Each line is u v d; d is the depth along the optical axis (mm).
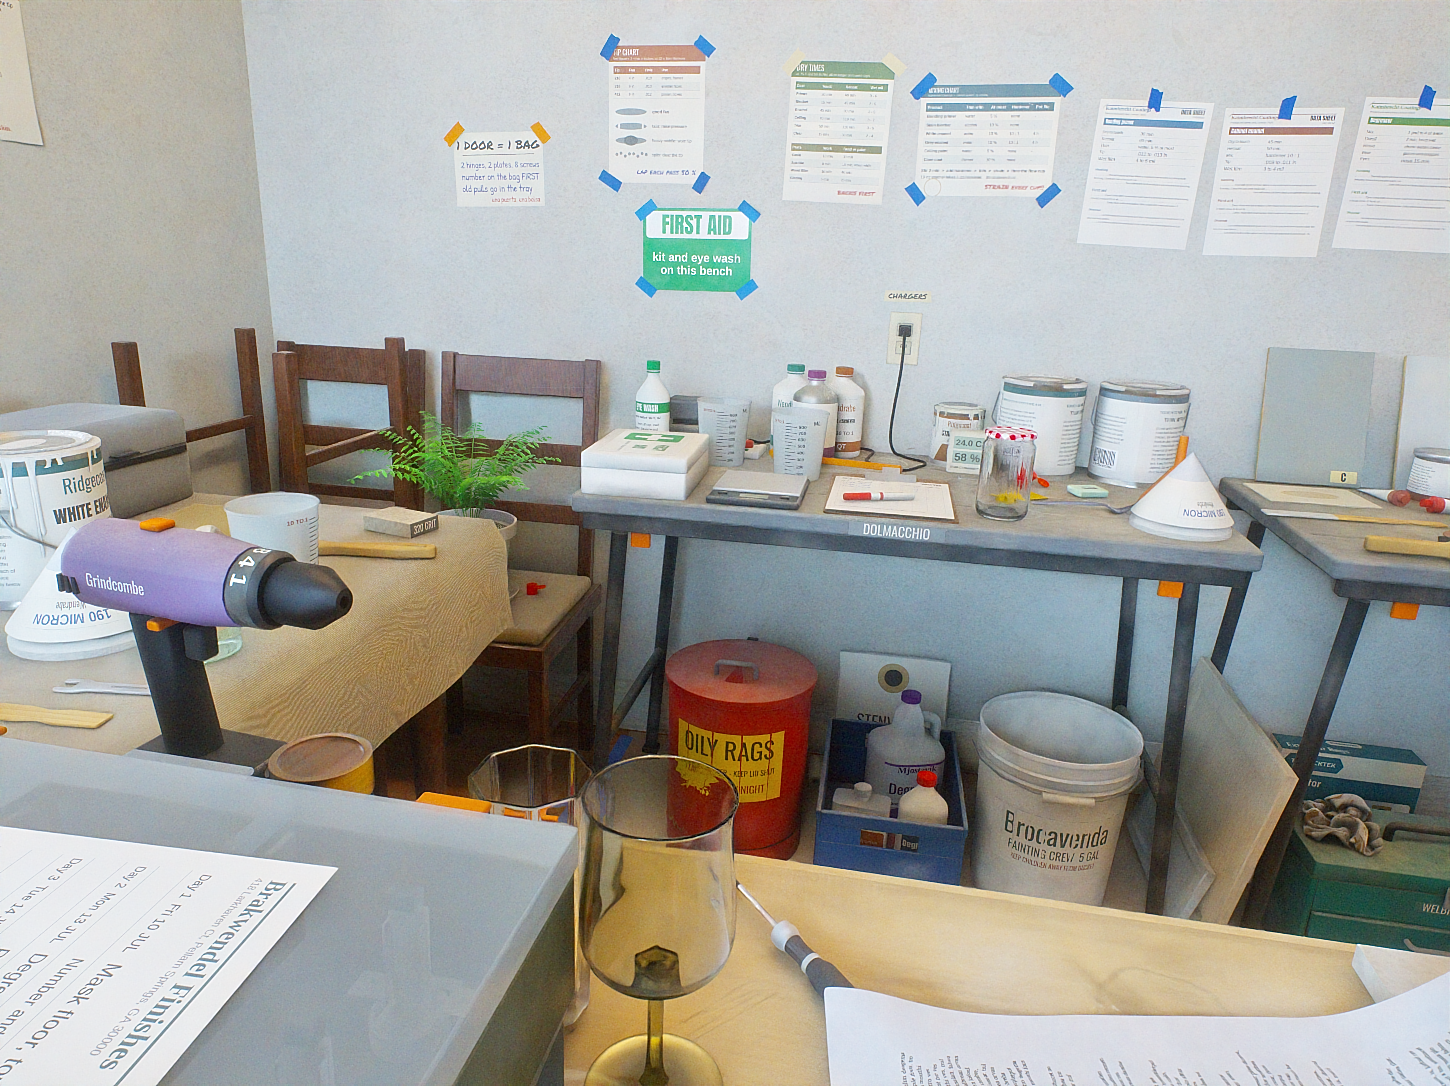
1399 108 1864
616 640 1844
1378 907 1695
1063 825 1785
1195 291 2022
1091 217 2019
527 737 2501
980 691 2363
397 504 2270
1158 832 1776
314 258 2371
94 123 1861
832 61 2028
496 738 2490
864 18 1995
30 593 1094
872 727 2216
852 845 1869
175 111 2061
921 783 1870
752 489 1719
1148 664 2265
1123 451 1922
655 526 1714
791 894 675
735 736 1886
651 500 1698
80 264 1859
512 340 2334
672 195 2167
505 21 2129
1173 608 2218
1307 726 1646
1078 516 1697
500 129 2198
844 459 2090
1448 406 1946
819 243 2137
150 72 1985
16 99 1694
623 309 2262
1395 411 2015
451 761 2372
